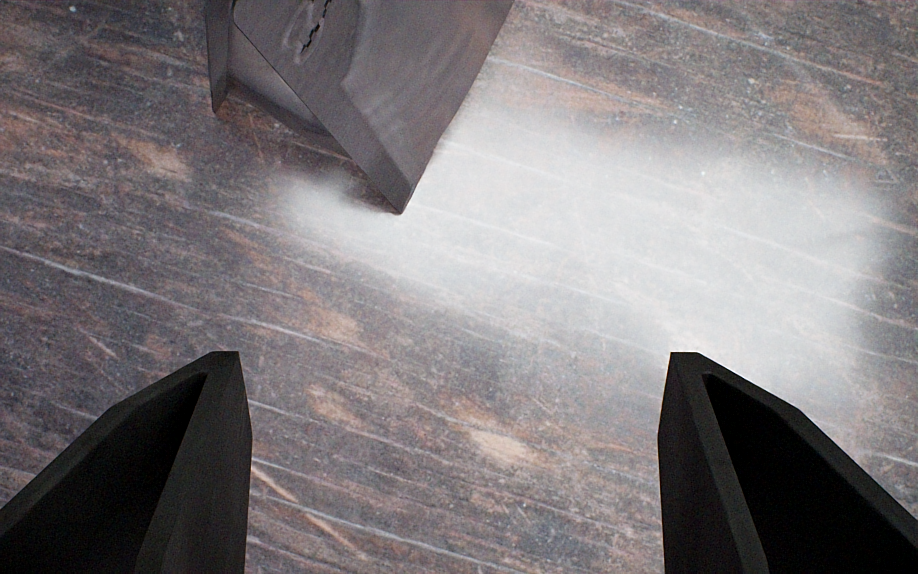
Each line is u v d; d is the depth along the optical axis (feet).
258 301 1.159
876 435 1.186
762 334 1.180
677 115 1.176
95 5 1.151
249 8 0.536
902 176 1.186
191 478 0.394
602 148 1.173
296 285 1.161
